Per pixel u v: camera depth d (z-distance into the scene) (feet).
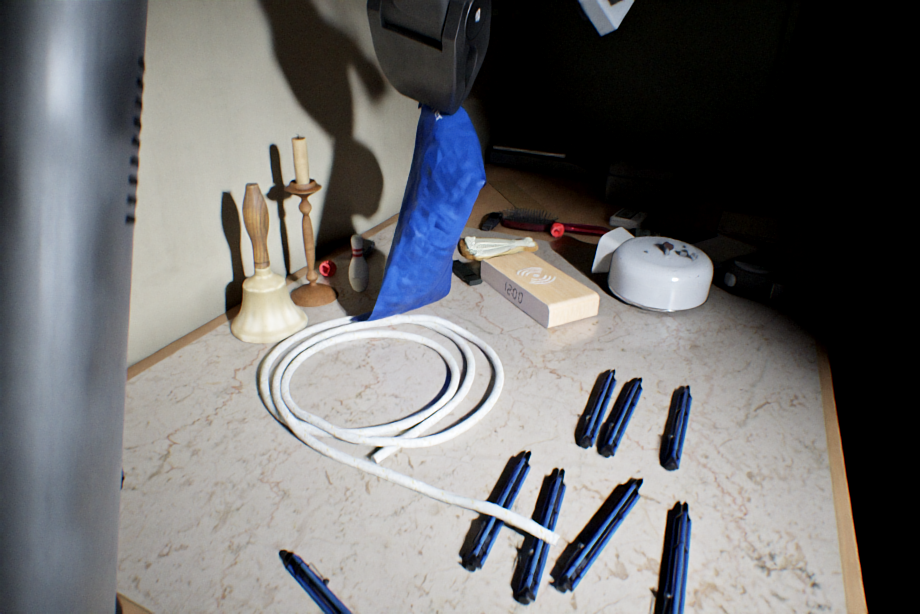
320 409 1.754
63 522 0.501
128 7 0.487
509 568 1.272
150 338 2.009
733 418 1.736
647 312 2.317
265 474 1.512
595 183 3.918
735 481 1.508
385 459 1.569
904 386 6.855
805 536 1.354
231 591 1.211
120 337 0.533
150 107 1.829
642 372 1.947
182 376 1.892
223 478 1.496
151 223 1.920
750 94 4.031
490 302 2.377
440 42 1.573
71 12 0.449
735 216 3.306
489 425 1.699
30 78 0.441
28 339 0.464
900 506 5.218
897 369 7.172
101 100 0.476
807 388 1.874
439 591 1.220
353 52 2.689
